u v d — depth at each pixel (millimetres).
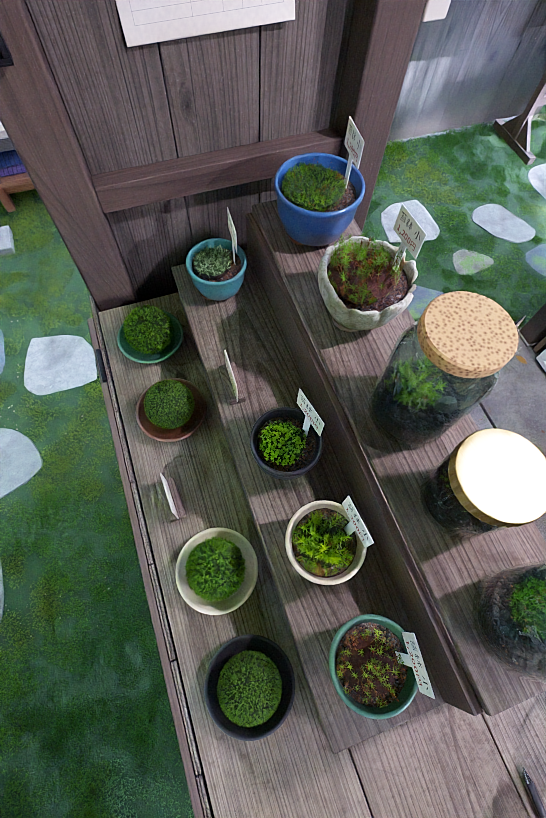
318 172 573
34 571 1369
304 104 648
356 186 581
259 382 628
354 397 526
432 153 2290
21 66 457
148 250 784
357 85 606
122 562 1387
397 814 494
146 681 1254
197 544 569
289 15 535
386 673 421
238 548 573
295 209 548
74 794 1142
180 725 524
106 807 1133
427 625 449
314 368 563
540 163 2282
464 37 1964
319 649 486
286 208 563
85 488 1485
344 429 521
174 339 748
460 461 386
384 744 521
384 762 514
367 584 517
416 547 454
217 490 646
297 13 544
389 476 485
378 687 416
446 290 1895
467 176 2221
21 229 1971
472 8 1867
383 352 555
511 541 459
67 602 1335
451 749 521
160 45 525
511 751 522
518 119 2243
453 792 504
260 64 581
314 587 513
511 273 1953
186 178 654
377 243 517
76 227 640
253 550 589
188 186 667
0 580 1348
